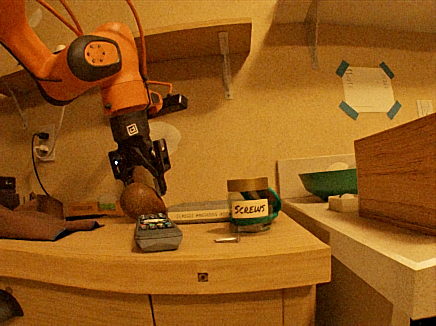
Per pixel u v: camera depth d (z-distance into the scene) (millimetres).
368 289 225
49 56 480
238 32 664
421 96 751
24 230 336
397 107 753
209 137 781
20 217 344
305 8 698
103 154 796
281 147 769
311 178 562
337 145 760
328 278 251
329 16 735
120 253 293
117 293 301
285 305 290
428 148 186
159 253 291
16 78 699
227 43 716
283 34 787
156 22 813
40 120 818
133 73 524
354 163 567
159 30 631
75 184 796
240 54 791
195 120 786
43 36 841
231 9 801
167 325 296
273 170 766
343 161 738
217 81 789
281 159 767
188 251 296
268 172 767
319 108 769
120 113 524
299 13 727
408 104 753
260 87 781
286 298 291
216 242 333
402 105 754
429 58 756
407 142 219
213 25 624
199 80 792
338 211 402
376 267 190
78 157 801
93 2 835
